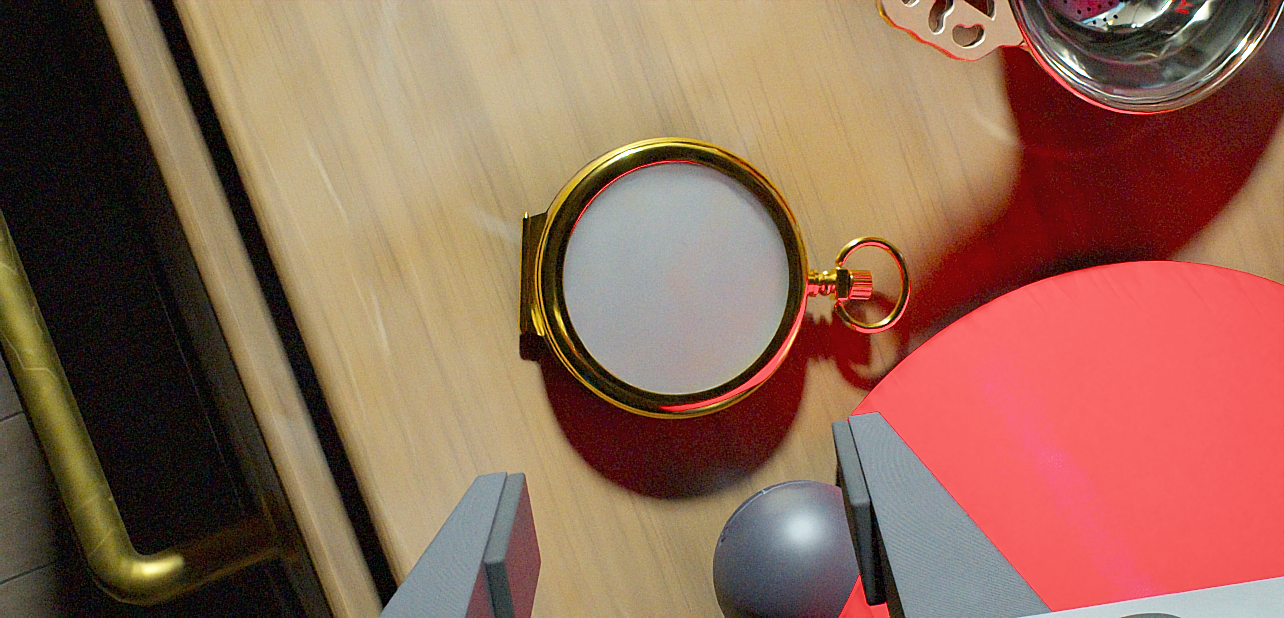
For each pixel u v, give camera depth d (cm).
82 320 116.0
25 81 115.5
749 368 39.5
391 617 21.7
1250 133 42.6
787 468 40.7
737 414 40.5
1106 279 40.9
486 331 39.6
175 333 105.2
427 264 39.4
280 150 38.9
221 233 39.7
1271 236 42.7
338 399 39.1
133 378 116.5
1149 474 34.3
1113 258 42.0
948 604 19.4
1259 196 42.6
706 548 40.4
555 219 38.9
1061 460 35.5
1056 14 41.2
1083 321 39.4
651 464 40.2
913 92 41.2
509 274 39.7
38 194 115.6
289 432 40.0
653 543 40.2
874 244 40.4
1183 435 35.1
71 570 115.9
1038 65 41.7
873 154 41.1
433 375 39.4
